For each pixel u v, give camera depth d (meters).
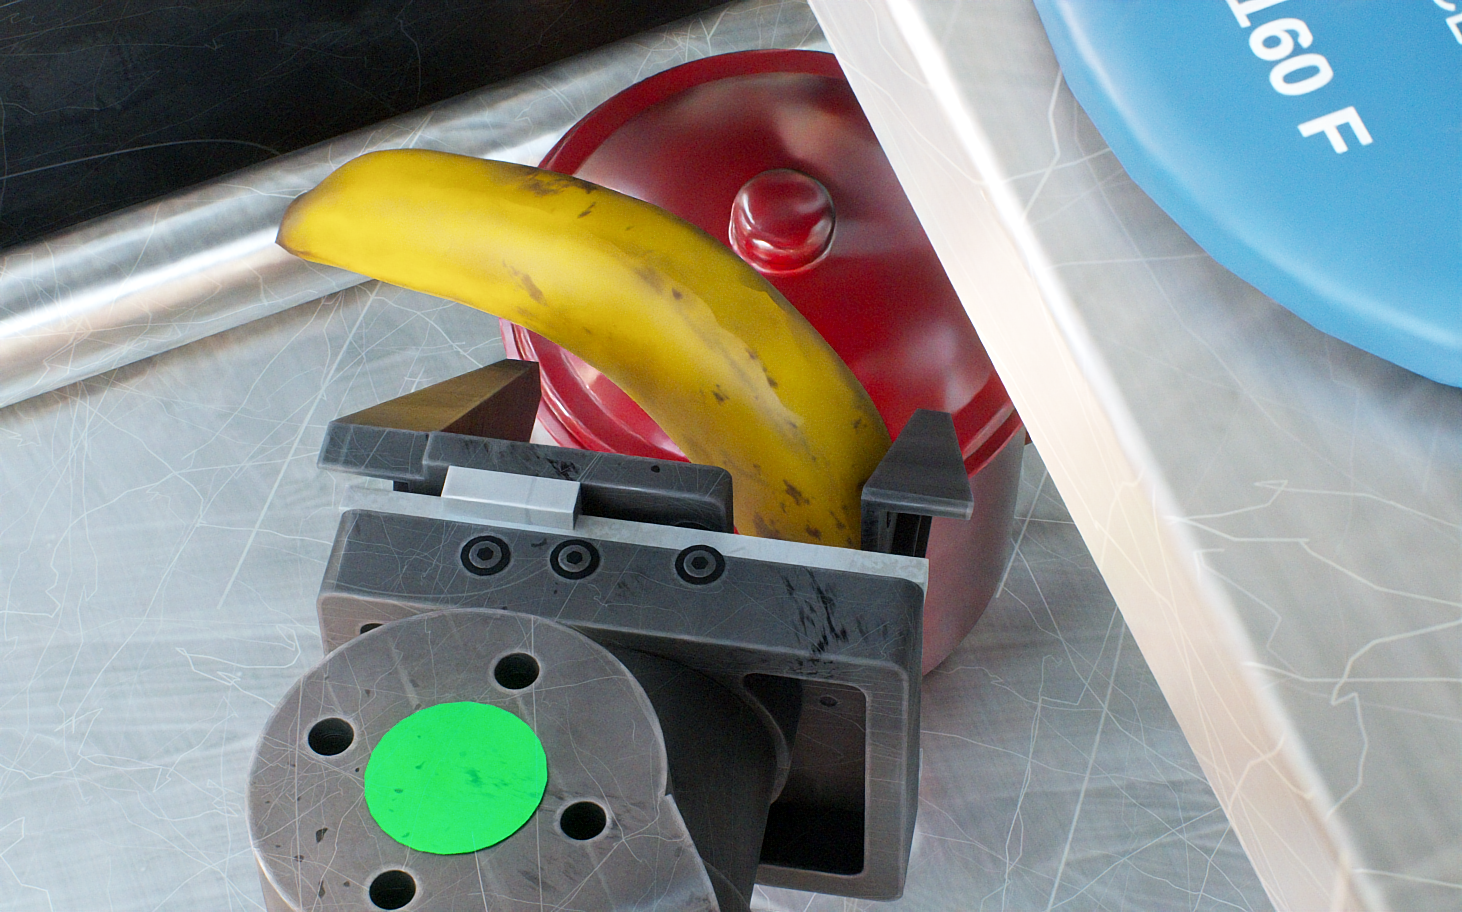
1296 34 0.415
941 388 0.922
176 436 1.059
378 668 0.600
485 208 0.783
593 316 0.779
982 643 1.032
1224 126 0.410
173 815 1.010
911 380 0.919
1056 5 0.420
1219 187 0.408
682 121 0.950
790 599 0.685
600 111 0.962
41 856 1.005
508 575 0.690
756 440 0.775
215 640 1.032
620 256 0.775
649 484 0.695
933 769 1.015
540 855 0.578
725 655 0.683
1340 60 0.413
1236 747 0.407
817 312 0.918
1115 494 0.417
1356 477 0.407
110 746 1.018
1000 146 0.425
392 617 0.691
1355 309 0.404
